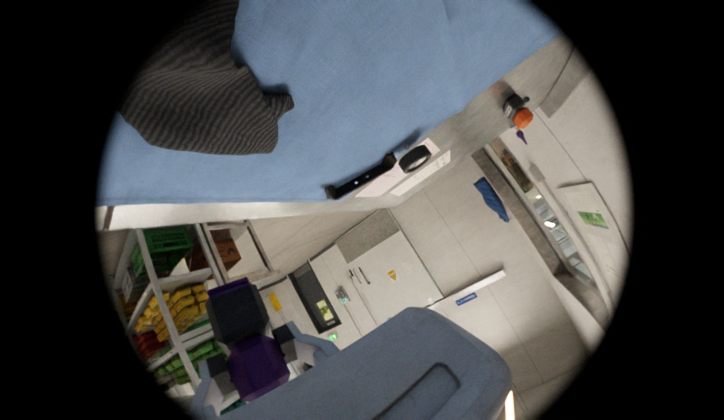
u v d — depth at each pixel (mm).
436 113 381
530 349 4585
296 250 5013
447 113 405
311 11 135
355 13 152
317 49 164
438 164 732
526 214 3564
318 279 6850
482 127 621
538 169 1325
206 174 216
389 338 124
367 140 337
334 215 4166
